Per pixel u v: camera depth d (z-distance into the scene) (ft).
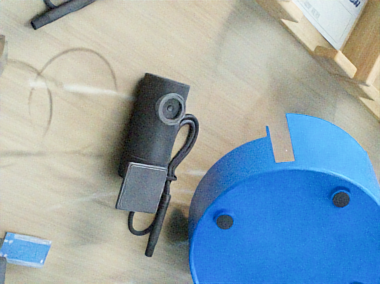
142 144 1.782
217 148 2.044
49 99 1.693
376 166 2.505
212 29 1.932
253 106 2.089
